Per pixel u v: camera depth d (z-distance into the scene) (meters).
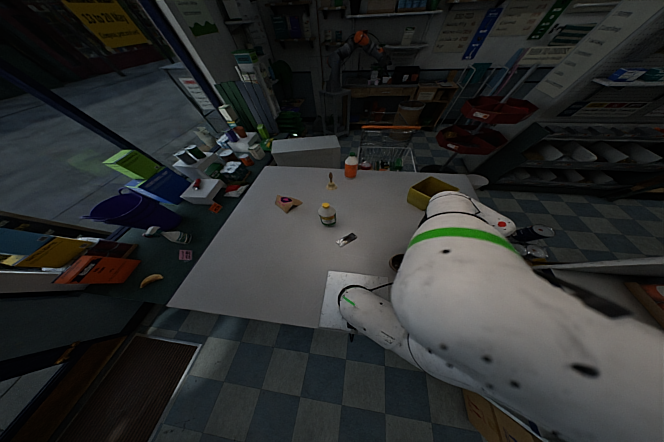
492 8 1.961
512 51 2.281
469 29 2.132
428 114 3.223
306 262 0.753
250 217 0.930
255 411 1.030
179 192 1.405
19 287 0.790
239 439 0.965
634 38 1.052
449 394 1.045
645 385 0.074
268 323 1.318
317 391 1.074
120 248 1.084
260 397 1.067
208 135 2.118
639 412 0.072
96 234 1.483
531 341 0.087
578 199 1.995
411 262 0.166
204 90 1.757
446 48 2.321
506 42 2.208
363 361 1.157
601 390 0.077
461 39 2.223
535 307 0.095
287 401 1.052
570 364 0.084
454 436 0.943
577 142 1.742
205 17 1.516
